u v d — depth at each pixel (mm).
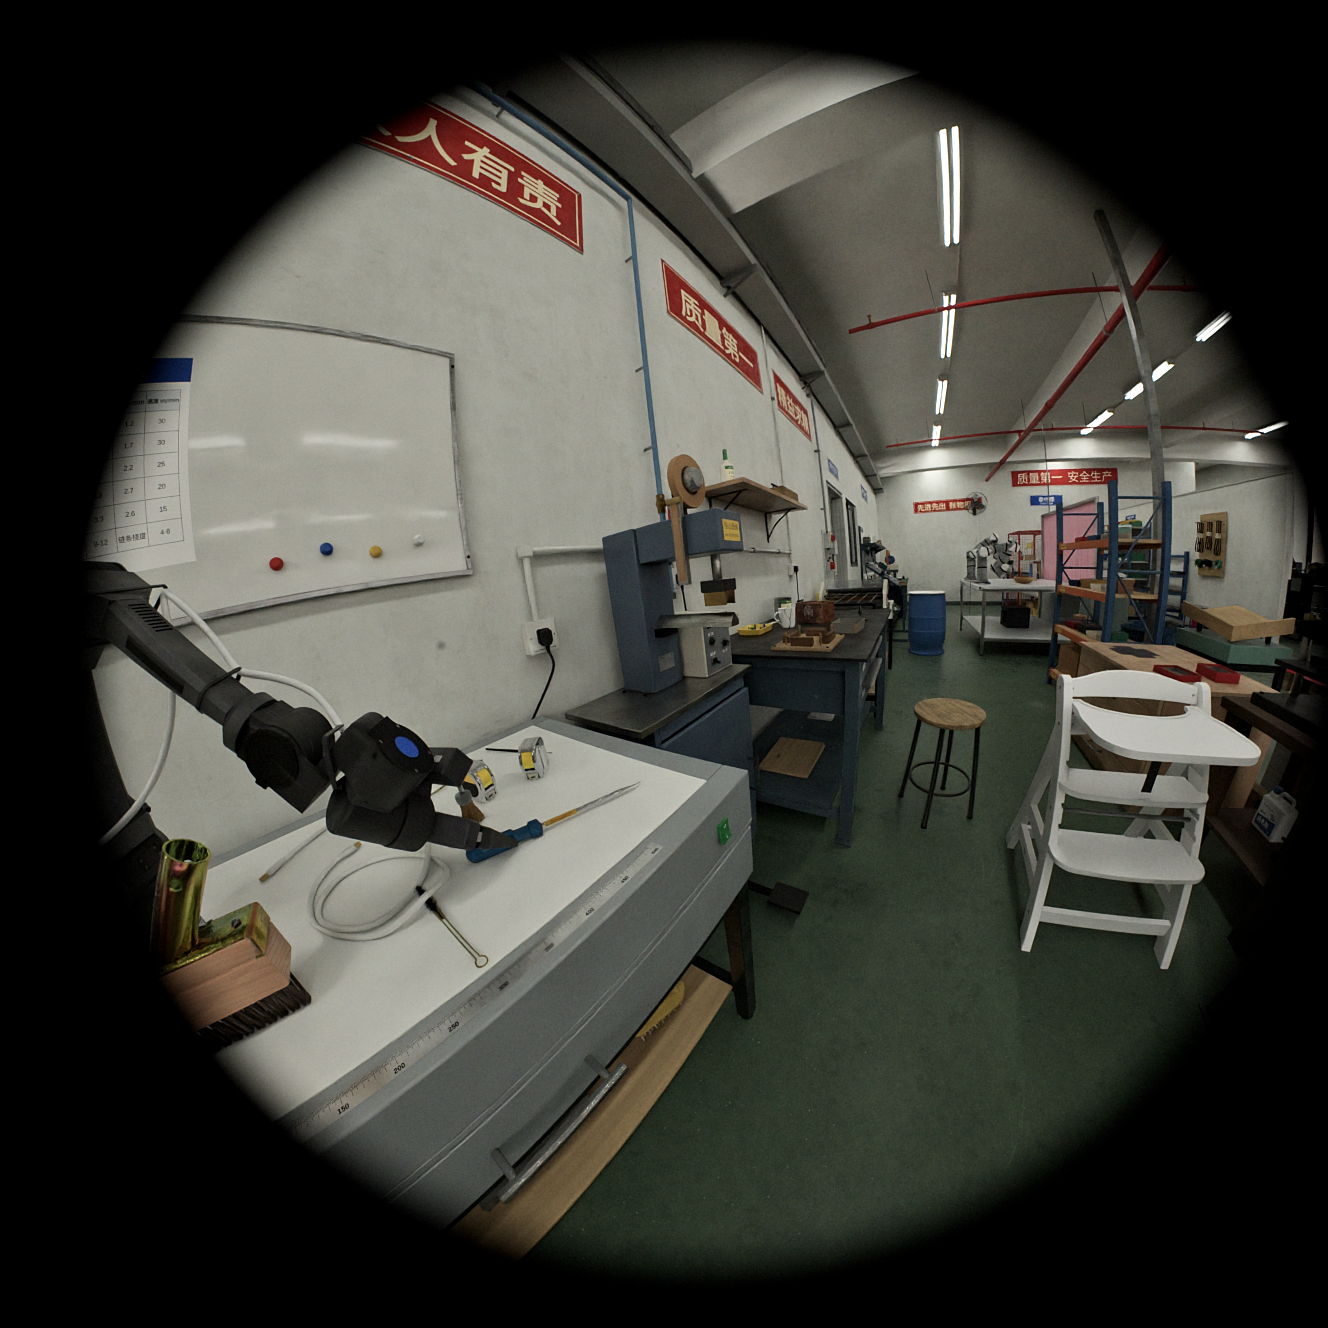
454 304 527
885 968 746
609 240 839
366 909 252
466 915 266
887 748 1936
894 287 1942
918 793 1482
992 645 3753
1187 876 403
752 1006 671
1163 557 1152
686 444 1336
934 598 3507
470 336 583
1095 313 1462
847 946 844
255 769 157
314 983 159
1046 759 822
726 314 1562
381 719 228
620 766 557
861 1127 385
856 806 1488
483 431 668
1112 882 706
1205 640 971
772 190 944
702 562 1479
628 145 627
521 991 198
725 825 443
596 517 990
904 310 2214
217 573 291
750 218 1394
